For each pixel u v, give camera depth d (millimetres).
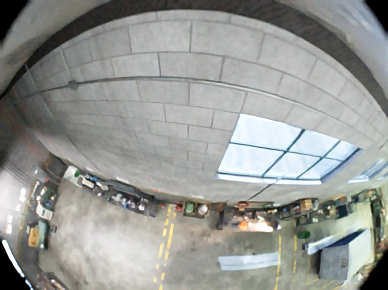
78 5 205
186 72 747
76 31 423
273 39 486
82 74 764
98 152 1909
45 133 1932
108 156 1938
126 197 3330
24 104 1098
